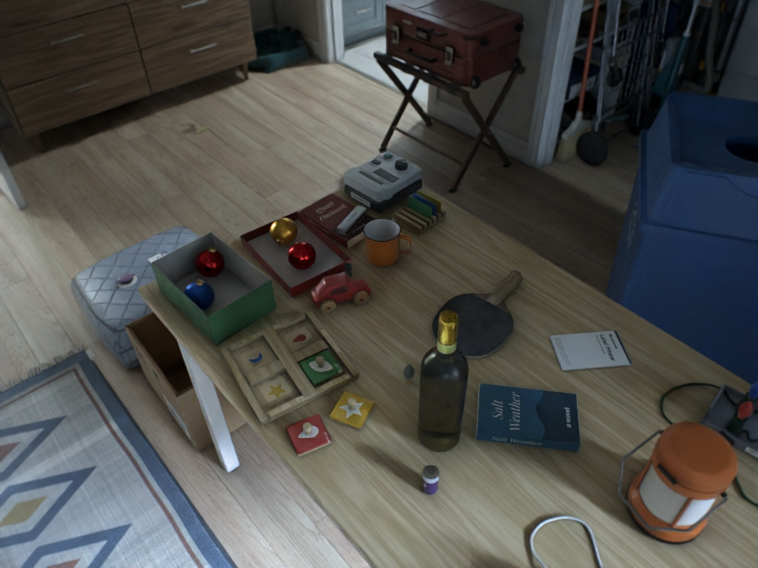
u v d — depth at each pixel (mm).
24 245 2668
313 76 3865
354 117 3466
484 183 2968
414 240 1482
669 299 1740
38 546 1687
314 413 1121
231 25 3524
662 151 1658
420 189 1639
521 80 2886
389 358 1214
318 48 3996
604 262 2536
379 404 1134
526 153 3049
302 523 1736
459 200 2868
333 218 1514
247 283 1370
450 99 3306
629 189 2918
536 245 2622
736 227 1522
